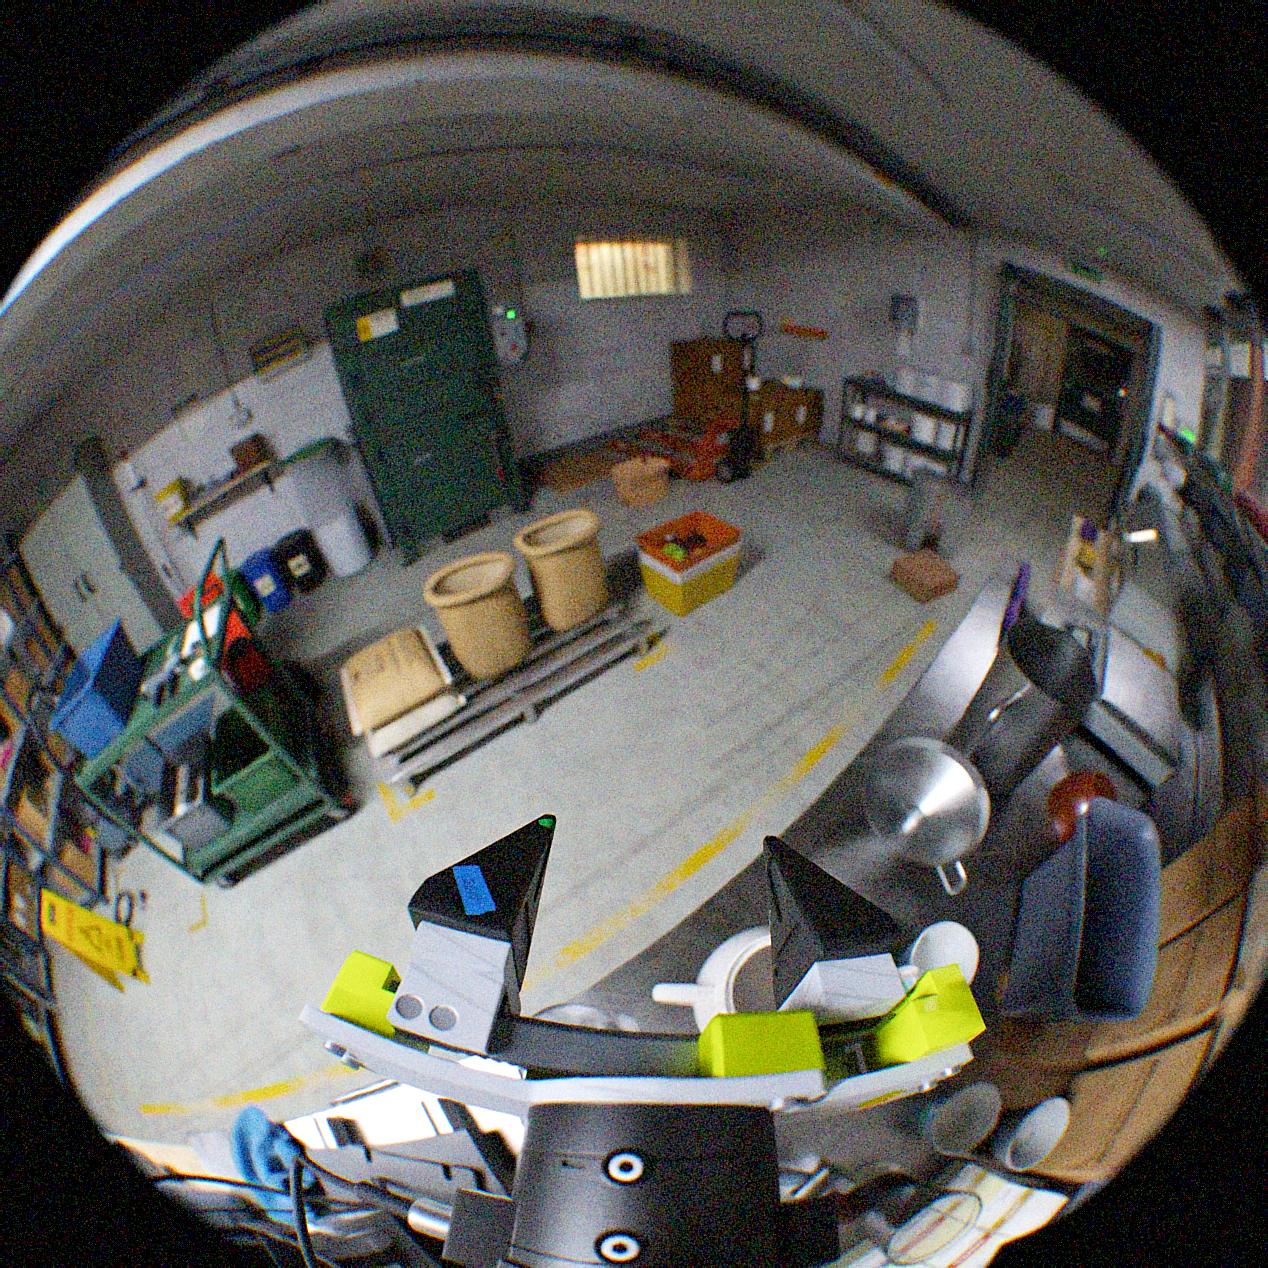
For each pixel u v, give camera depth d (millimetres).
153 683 781
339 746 1648
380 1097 227
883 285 2369
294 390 2052
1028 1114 102
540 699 1764
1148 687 369
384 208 1452
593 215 2459
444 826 1376
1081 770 354
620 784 1461
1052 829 349
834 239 2388
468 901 92
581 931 1108
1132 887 184
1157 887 151
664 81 546
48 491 773
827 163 1006
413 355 1982
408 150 861
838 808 436
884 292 2404
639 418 3900
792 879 117
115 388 1058
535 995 969
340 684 1927
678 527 2102
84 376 766
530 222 2266
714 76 526
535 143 1134
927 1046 57
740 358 3538
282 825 1205
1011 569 719
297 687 1754
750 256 3079
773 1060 58
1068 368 4229
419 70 276
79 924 469
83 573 1193
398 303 1752
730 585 2150
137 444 1397
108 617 1436
